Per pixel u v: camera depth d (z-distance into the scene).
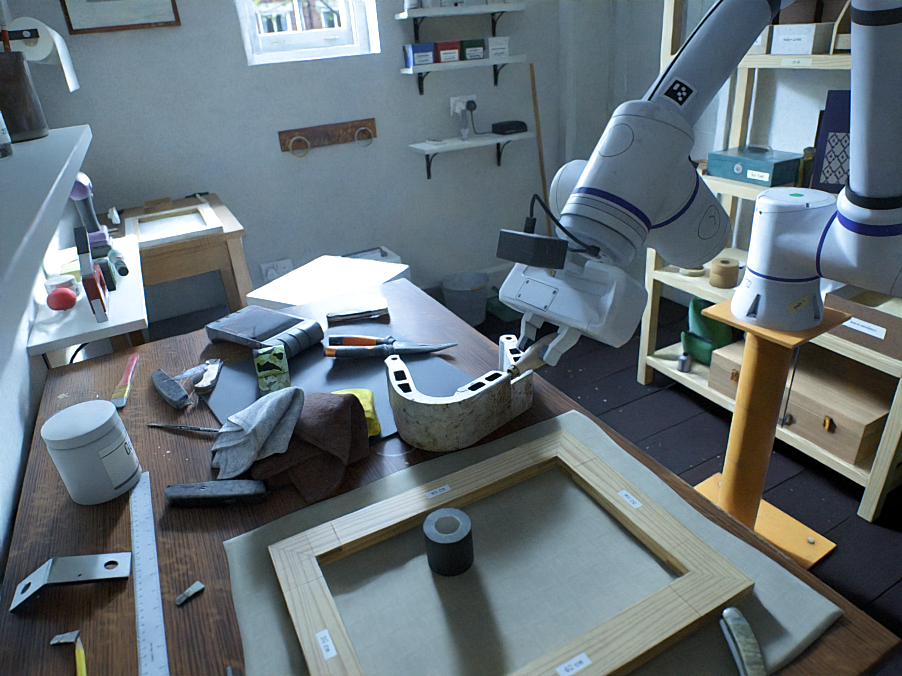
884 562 1.610
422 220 3.115
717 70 0.852
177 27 2.303
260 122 2.576
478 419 0.801
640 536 0.633
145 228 2.098
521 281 0.735
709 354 2.295
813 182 1.717
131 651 0.560
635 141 0.646
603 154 0.663
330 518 0.704
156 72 2.328
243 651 0.553
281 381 0.969
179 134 2.449
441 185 3.090
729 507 1.647
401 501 0.695
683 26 2.673
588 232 0.647
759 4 0.861
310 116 2.663
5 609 0.613
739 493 1.608
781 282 1.304
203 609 0.600
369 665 0.531
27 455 0.950
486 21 2.871
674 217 0.701
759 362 1.431
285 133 2.625
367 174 2.886
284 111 2.605
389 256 2.820
